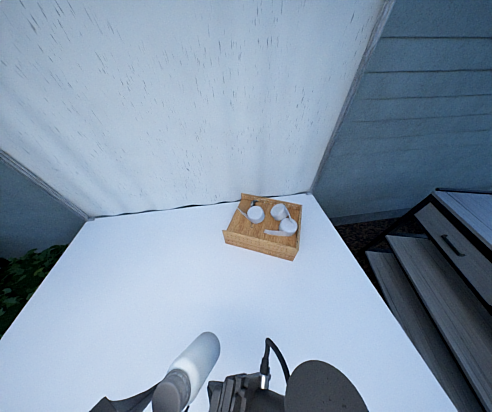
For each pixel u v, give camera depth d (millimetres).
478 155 1302
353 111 862
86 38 376
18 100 438
